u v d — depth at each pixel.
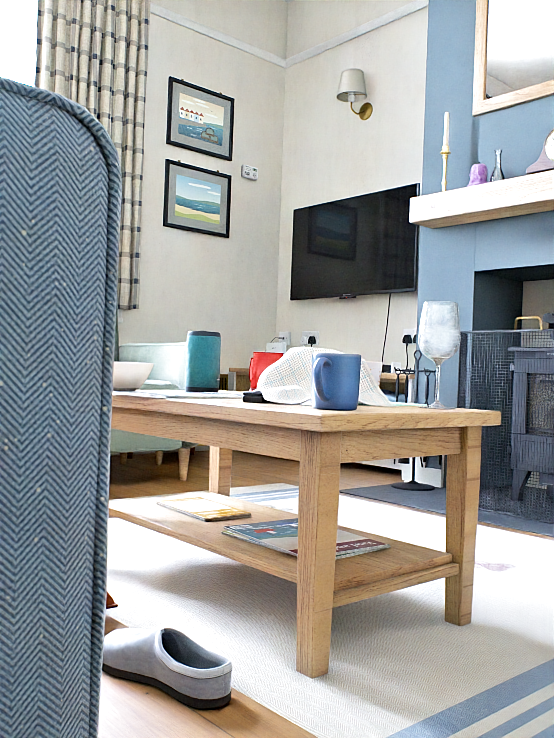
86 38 3.629
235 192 4.422
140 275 3.997
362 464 3.906
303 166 4.513
